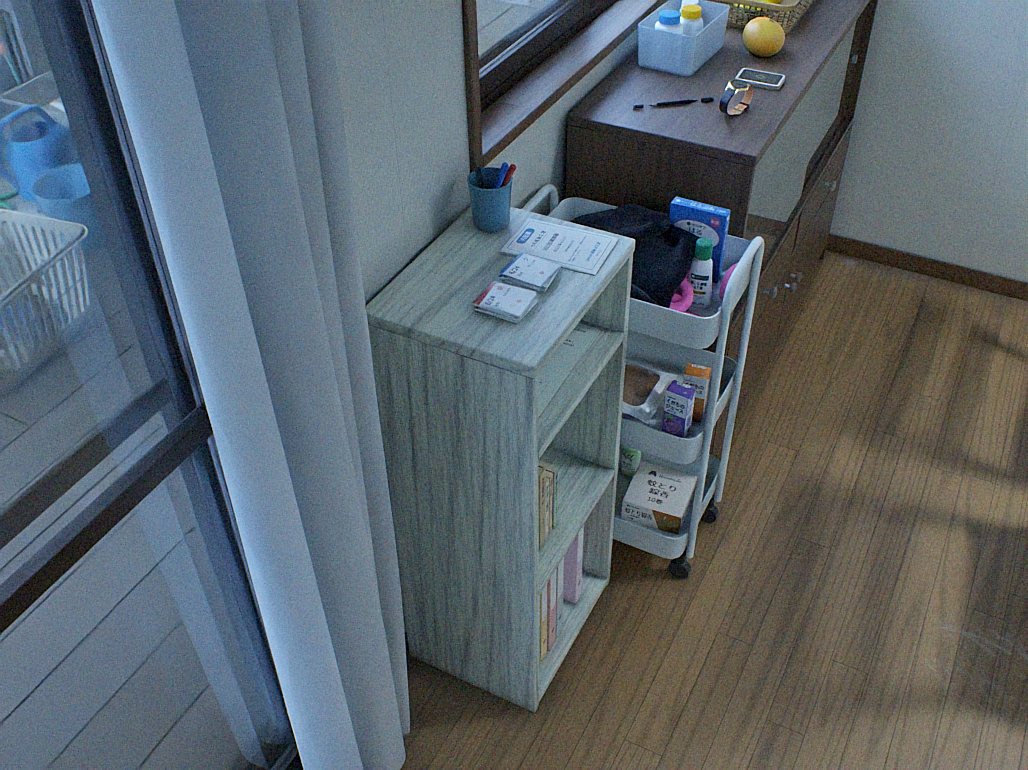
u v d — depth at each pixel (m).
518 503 1.591
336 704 1.591
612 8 2.199
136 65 0.956
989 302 2.950
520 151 1.858
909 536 2.286
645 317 1.773
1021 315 2.900
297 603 1.401
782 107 1.979
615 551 2.270
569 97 1.985
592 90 2.080
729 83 1.925
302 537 1.336
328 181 1.155
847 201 3.044
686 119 1.945
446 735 1.934
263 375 1.154
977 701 1.965
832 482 2.417
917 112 2.786
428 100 1.516
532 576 1.692
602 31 2.102
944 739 1.905
